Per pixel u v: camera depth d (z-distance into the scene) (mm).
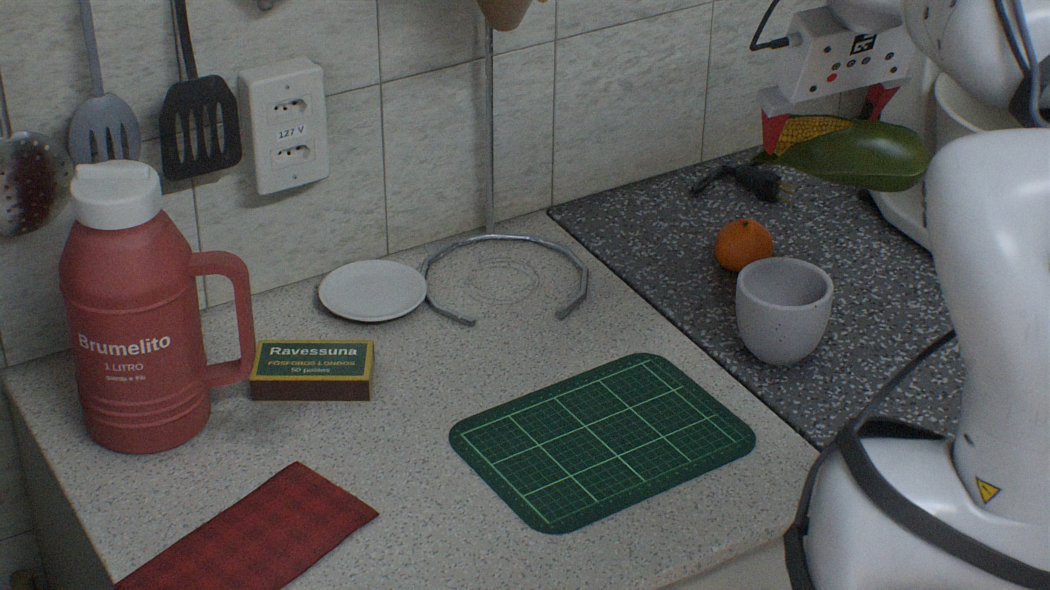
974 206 877
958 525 930
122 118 1470
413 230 1743
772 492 1433
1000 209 874
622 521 1400
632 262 1736
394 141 1675
